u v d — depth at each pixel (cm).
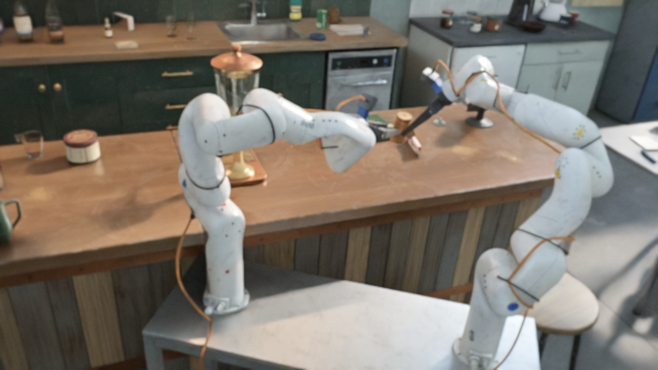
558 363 248.1
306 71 339.8
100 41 305.9
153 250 151.7
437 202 182.0
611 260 318.3
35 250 142.5
